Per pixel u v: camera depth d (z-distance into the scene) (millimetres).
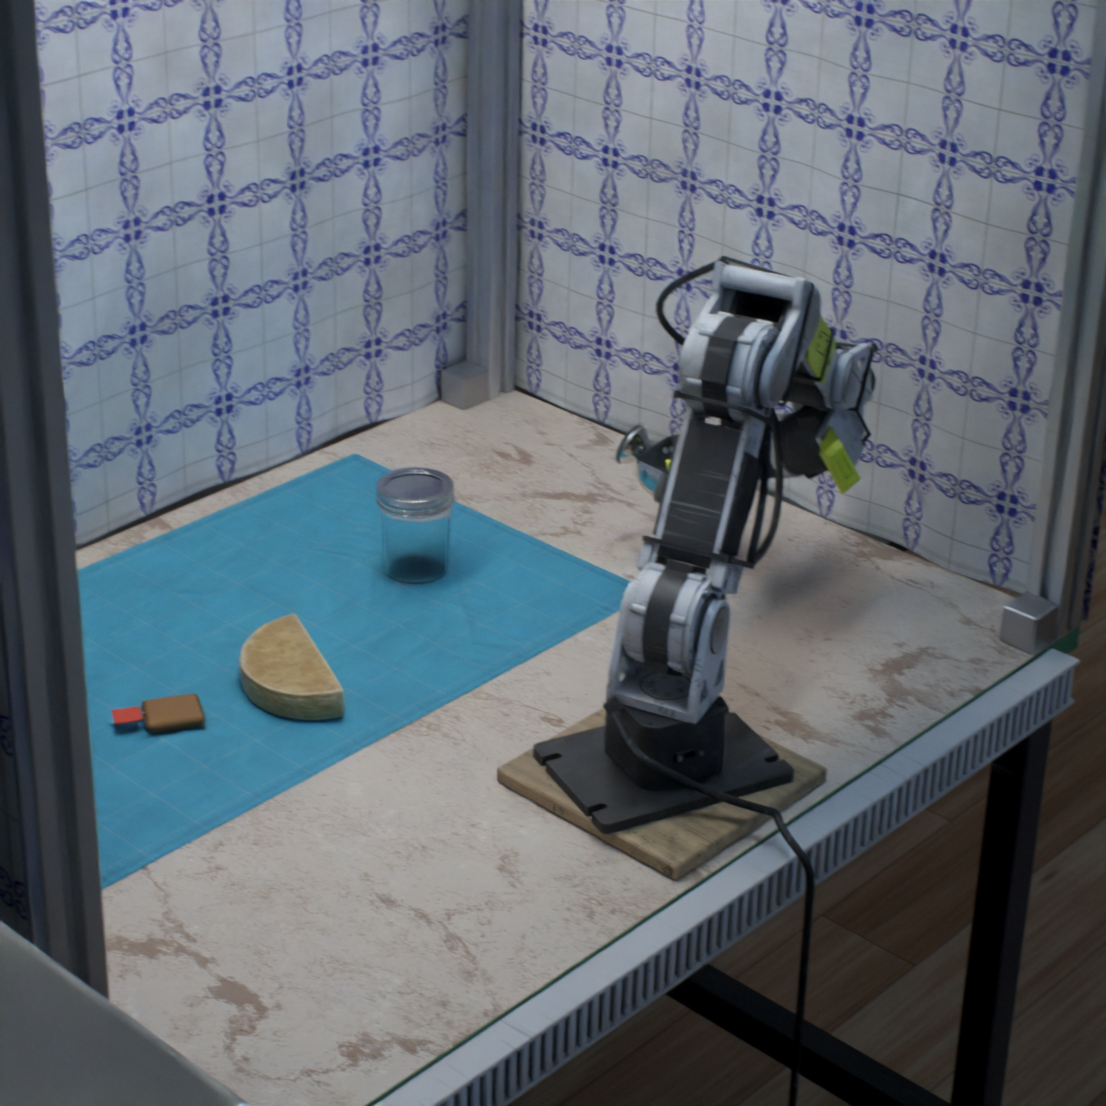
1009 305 2152
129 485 2325
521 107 2510
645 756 1871
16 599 1233
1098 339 2048
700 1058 2898
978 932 2345
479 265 2568
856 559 2307
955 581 2272
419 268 2523
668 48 2345
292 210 2363
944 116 2139
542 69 2467
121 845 1859
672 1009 2979
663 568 1883
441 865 1846
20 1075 720
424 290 2541
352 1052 1649
